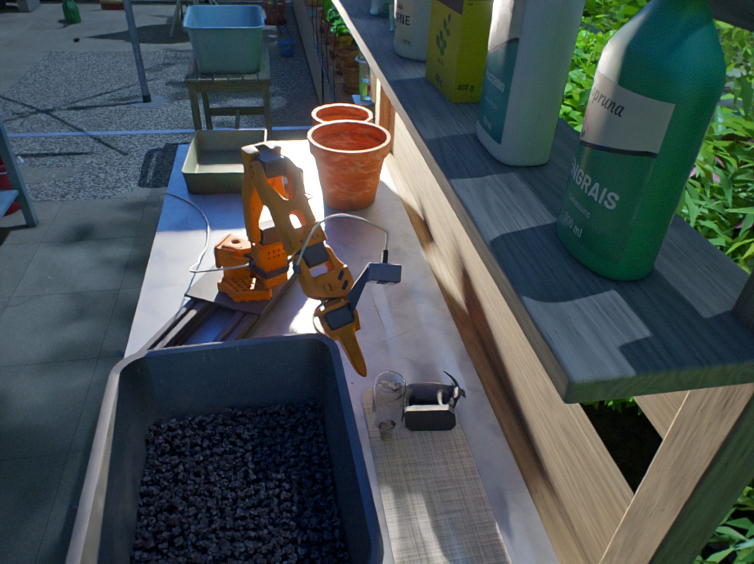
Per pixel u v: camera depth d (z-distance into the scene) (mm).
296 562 561
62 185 2998
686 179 338
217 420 698
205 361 673
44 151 3324
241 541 610
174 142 3506
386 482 677
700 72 298
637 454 1749
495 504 663
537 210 452
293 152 1439
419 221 1187
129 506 587
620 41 330
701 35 300
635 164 332
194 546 597
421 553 609
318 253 735
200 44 2752
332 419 658
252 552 556
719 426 371
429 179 1125
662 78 305
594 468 583
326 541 586
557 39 451
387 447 718
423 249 1101
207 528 580
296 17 6265
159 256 1042
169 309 922
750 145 1198
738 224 1111
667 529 431
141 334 872
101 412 585
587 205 371
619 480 556
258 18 3053
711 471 384
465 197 465
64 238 2592
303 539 570
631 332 335
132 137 3540
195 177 1209
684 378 317
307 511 601
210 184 1225
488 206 454
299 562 572
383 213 1205
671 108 307
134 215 2782
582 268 388
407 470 692
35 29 5524
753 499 1112
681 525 423
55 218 2728
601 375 306
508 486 683
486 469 701
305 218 745
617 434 1809
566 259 396
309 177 1329
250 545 560
